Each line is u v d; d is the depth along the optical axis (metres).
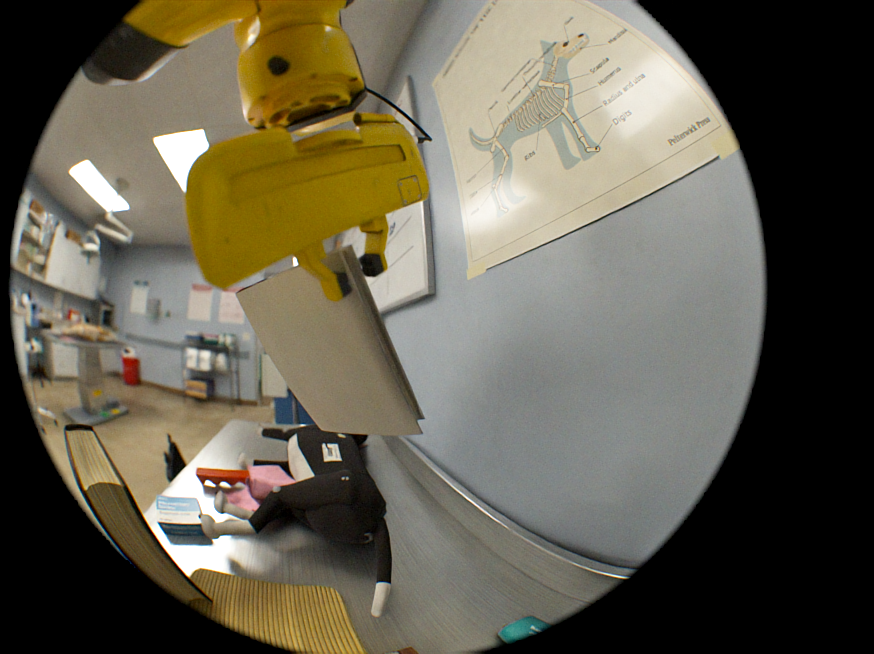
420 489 0.368
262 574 0.092
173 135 1.075
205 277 0.094
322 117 0.144
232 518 0.191
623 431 0.110
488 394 0.317
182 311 2.980
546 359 0.228
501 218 0.316
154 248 2.931
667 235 0.093
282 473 0.359
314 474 0.284
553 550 0.084
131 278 2.638
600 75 0.105
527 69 0.210
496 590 0.072
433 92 0.529
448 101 0.449
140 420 1.284
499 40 0.239
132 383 2.079
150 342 2.602
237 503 0.229
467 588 0.090
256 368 3.239
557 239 0.224
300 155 0.119
